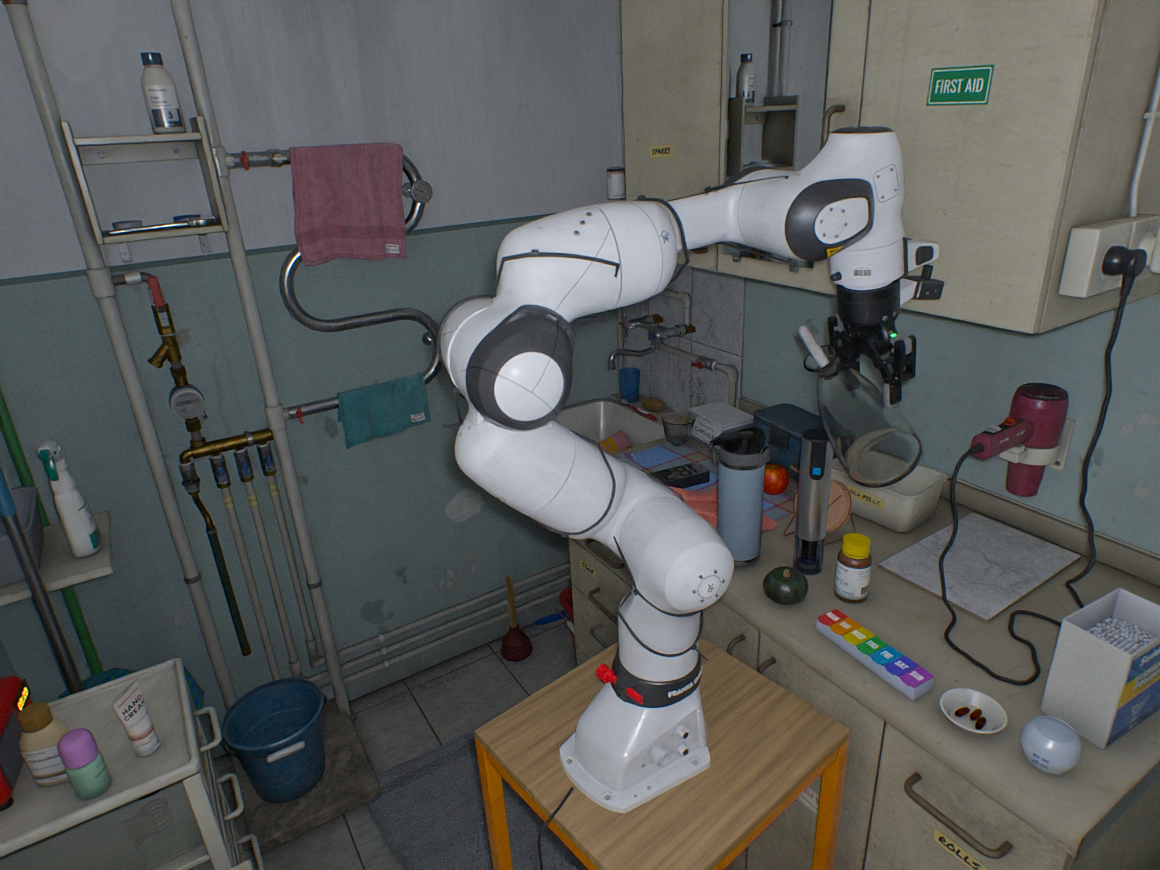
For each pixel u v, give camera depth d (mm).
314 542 2056
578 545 1765
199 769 1170
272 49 1638
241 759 1831
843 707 1111
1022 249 915
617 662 1005
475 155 1963
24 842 1045
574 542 1780
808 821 1257
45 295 1554
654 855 886
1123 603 975
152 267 1643
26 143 1463
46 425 1628
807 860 1288
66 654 1375
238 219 1706
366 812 1906
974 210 954
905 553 1326
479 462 762
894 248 858
